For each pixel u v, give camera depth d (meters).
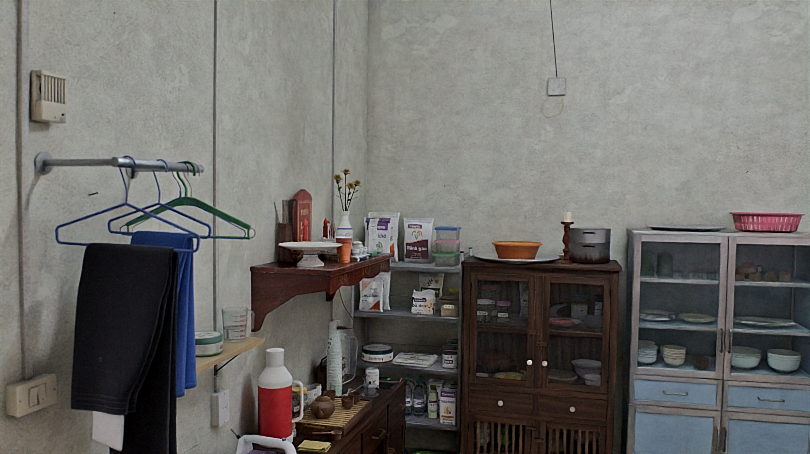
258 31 2.648
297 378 3.116
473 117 3.907
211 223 2.337
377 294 3.766
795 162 3.464
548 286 3.384
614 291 3.296
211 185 2.331
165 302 1.523
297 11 3.017
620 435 3.719
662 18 3.611
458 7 3.904
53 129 1.600
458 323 3.979
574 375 3.381
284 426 2.533
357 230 3.950
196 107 2.224
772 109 3.484
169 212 2.088
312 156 3.239
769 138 3.493
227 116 2.428
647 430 3.293
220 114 2.379
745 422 3.170
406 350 4.071
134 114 1.905
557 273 3.369
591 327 3.417
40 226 1.567
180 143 2.138
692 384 3.229
